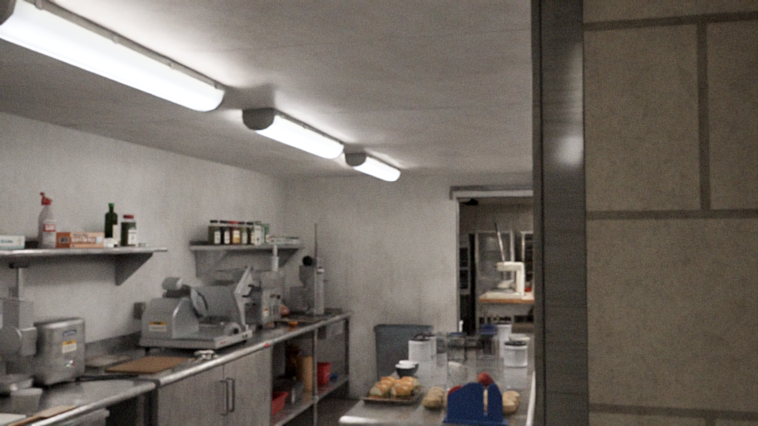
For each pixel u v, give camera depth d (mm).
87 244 3854
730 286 713
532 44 768
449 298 6940
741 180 715
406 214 7081
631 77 745
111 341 4411
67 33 2008
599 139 750
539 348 753
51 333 3344
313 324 5955
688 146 728
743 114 717
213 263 5498
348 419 2806
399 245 7085
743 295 710
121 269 4502
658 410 725
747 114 716
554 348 744
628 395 732
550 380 744
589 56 756
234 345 4757
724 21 725
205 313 4719
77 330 3521
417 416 2832
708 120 725
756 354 705
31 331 3285
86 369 3874
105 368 3904
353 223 7211
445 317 6942
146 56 2384
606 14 753
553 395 742
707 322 717
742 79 718
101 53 2174
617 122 746
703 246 721
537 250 757
